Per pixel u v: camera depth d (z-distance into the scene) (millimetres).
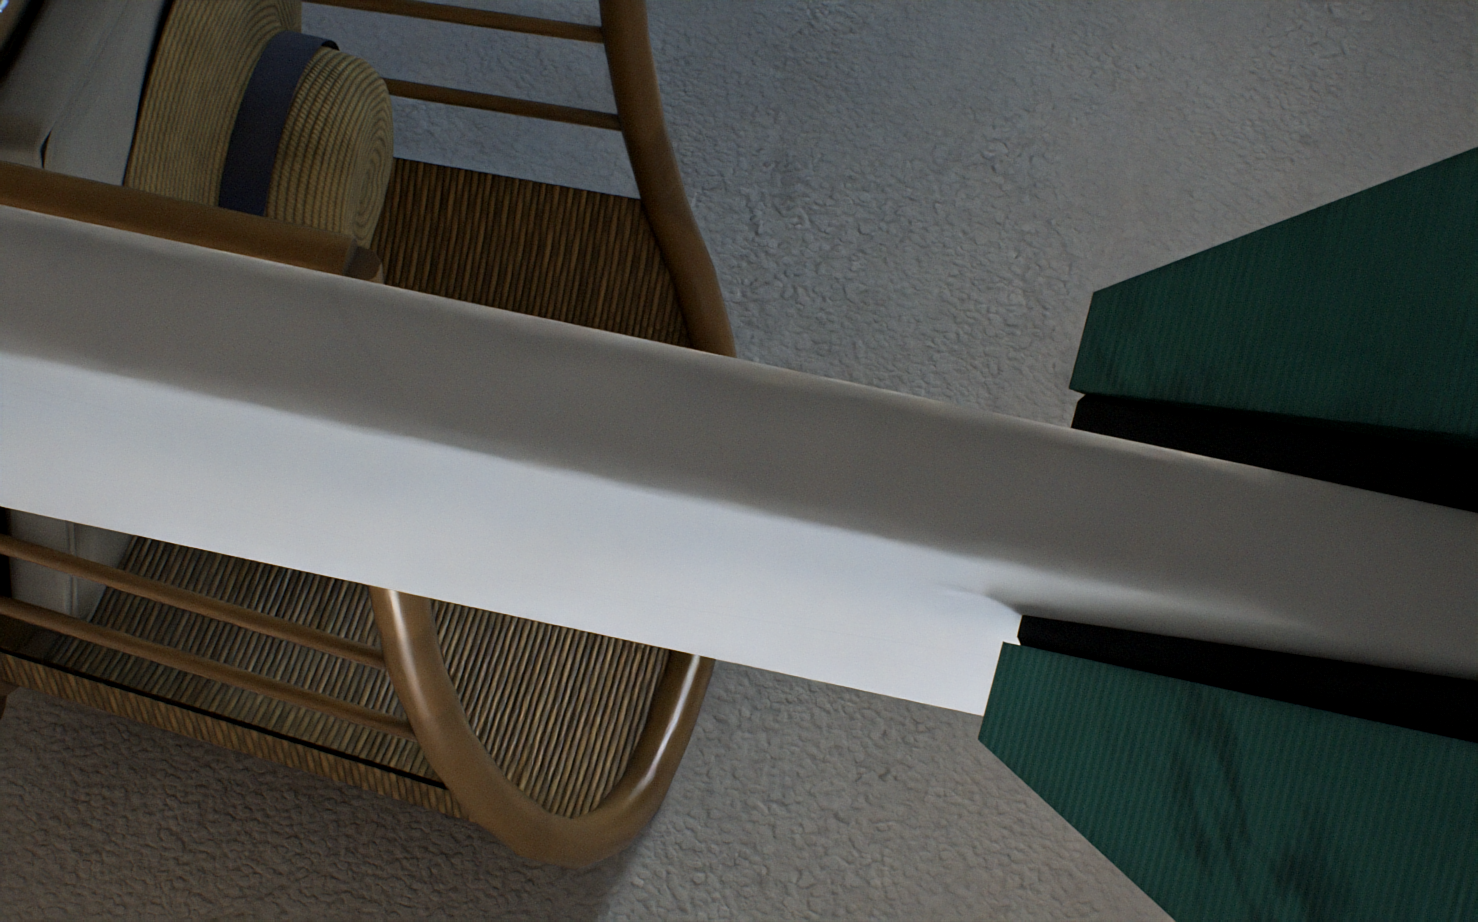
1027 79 2755
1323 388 101
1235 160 2712
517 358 93
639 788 2107
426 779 1960
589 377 93
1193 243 2636
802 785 2216
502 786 1938
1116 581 93
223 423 102
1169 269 108
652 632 187
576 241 2344
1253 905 98
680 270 2334
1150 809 102
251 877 2116
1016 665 109
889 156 2668
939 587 106
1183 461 93
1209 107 2756
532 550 133
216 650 2158
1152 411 108
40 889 2092
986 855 2193
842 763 2233
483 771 1915
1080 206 2652
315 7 2717
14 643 2066
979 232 2617
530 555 137
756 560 111
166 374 94
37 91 1738
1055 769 106
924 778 2232
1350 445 102
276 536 169
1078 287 2586
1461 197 99
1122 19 2824
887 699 2276
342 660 2172
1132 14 2830
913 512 92
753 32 2757
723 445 93
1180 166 2699
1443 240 99
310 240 1613
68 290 94
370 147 1961
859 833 2194
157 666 2135
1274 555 92
